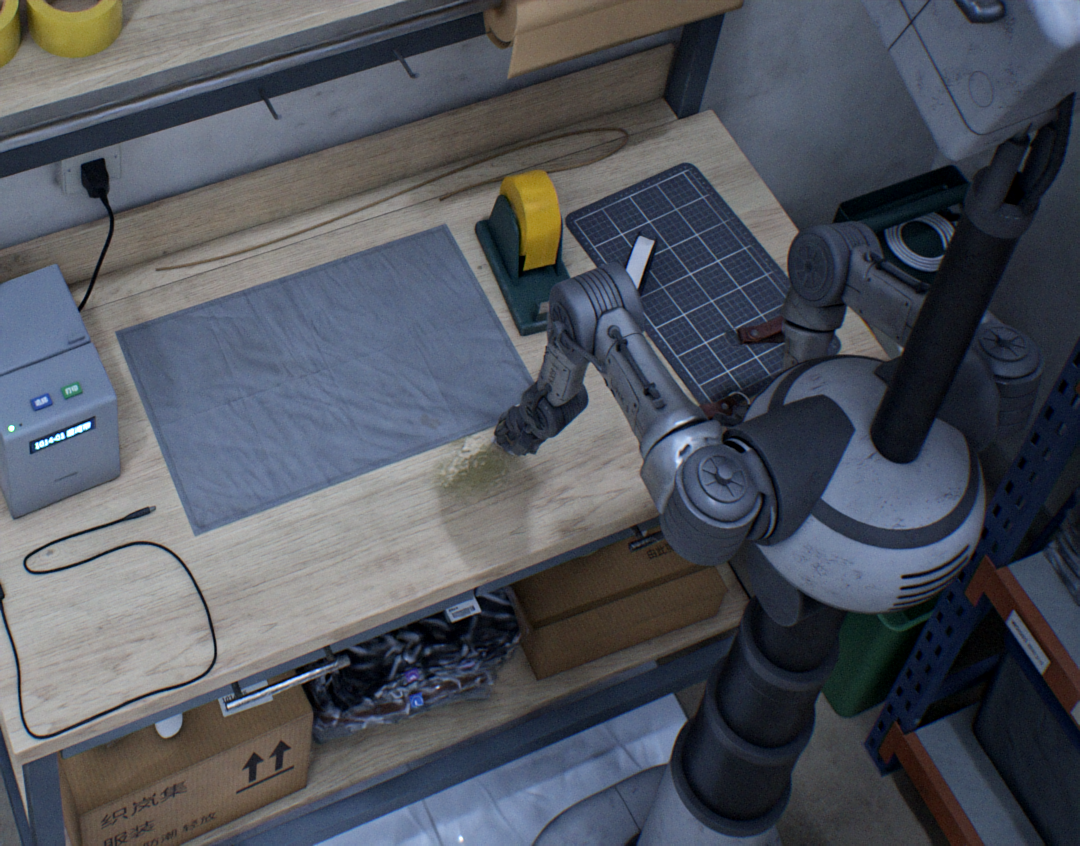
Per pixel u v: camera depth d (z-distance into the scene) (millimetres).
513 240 2405
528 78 2600
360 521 2217
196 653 2098
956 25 1385
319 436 2294
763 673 1997
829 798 2876
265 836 2598
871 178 3162
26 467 2143
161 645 2104
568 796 2866
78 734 2043
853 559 1717
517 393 2344
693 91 2642
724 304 2445
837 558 1723
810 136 2996
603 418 2324
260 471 2258
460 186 2572
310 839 2612
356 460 2272
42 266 2393
